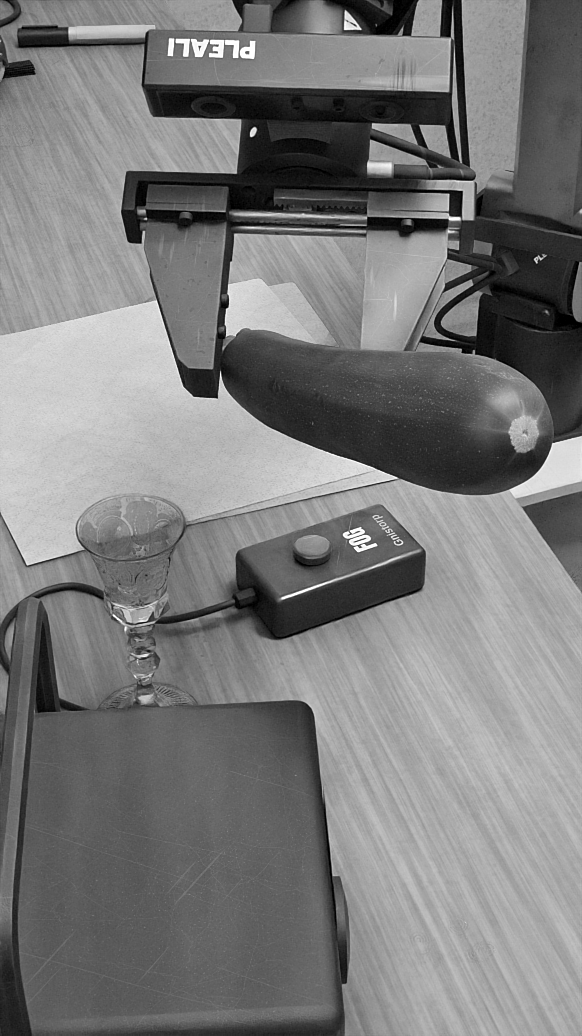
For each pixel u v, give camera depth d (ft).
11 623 3.225
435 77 2.200
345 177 2.365
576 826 2.803
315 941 2.053
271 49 2.219
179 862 2.155
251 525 3.458
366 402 2.027
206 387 2.297
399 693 3.061
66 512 3.488
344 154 2.347
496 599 3.266
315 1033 1.972
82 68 5.336
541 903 2.676
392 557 3.215
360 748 2.953
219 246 2.328
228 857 2.161
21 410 3.788
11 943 1.827
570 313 3.785
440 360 1.978
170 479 3.575
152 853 2.167
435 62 2.204
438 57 2.205
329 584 3.160
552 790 2.868
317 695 3.060
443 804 2.846
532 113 3.571
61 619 3.233
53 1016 1.970
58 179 4.716
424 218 2.310
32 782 2.268
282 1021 1.969
